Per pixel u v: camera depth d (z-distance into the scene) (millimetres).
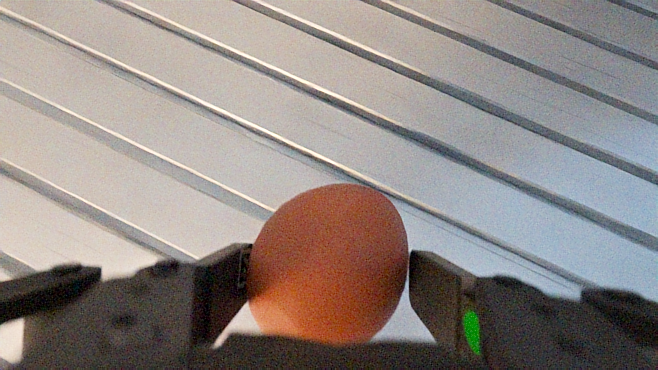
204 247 164
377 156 181
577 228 174
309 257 76
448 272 70
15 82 184
